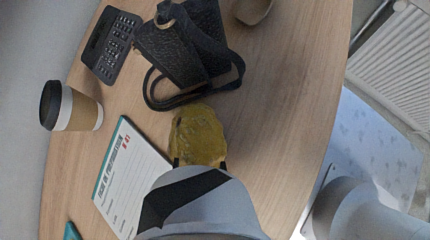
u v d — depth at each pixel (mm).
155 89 231
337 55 169
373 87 651
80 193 252
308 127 170
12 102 201
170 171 98
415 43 304
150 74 235
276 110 183
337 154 236
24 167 252
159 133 219
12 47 174
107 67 256
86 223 239
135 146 215
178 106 215
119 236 204
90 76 283
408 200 169
